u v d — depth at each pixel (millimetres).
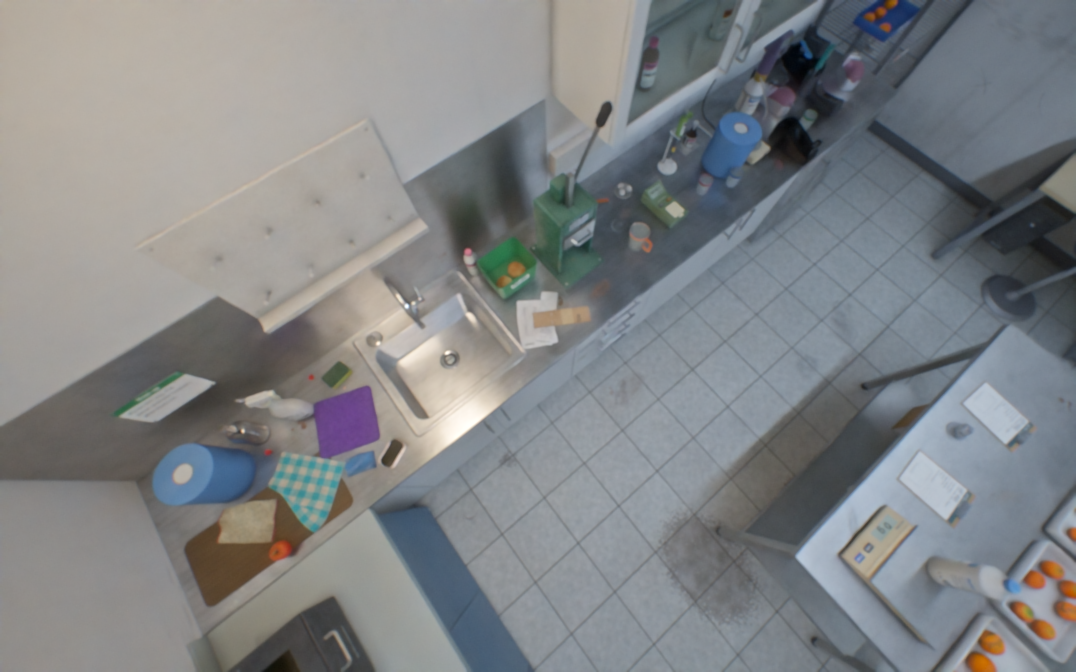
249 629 1334
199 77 767
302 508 1453
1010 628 1347
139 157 798
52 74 649
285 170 983
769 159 1978
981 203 2928
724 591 2150
